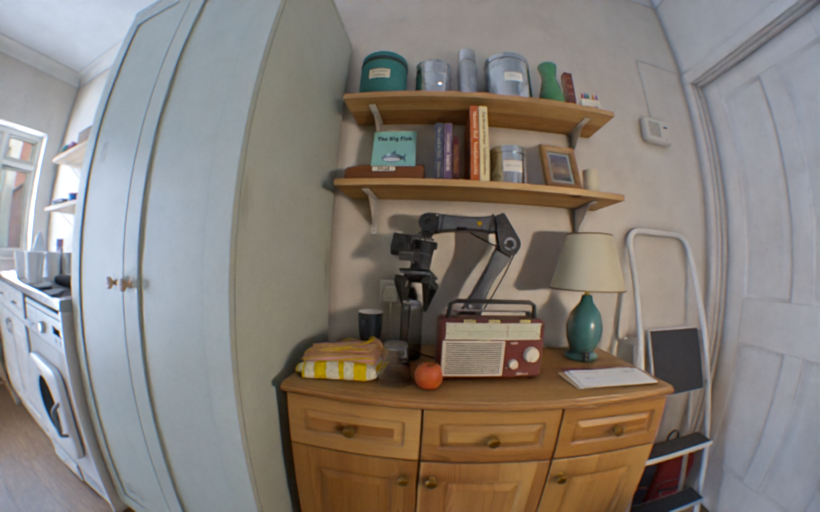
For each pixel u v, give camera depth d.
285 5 0.496
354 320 1.014
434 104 0.849
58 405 0.479
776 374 0.470
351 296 1.016
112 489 0.530
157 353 0.499
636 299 0.815
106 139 0.538
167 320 0.495
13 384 0.622
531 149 0.961
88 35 0.903
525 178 0.827
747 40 0.425
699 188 0.879
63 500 0.384
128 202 0.506
